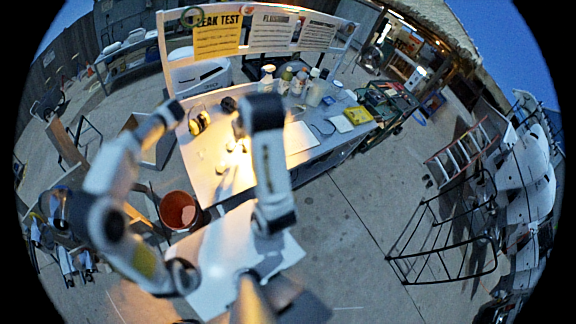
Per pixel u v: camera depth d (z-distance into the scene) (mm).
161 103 316
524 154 576
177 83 1605
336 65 1420
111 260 124
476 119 3341
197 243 444
